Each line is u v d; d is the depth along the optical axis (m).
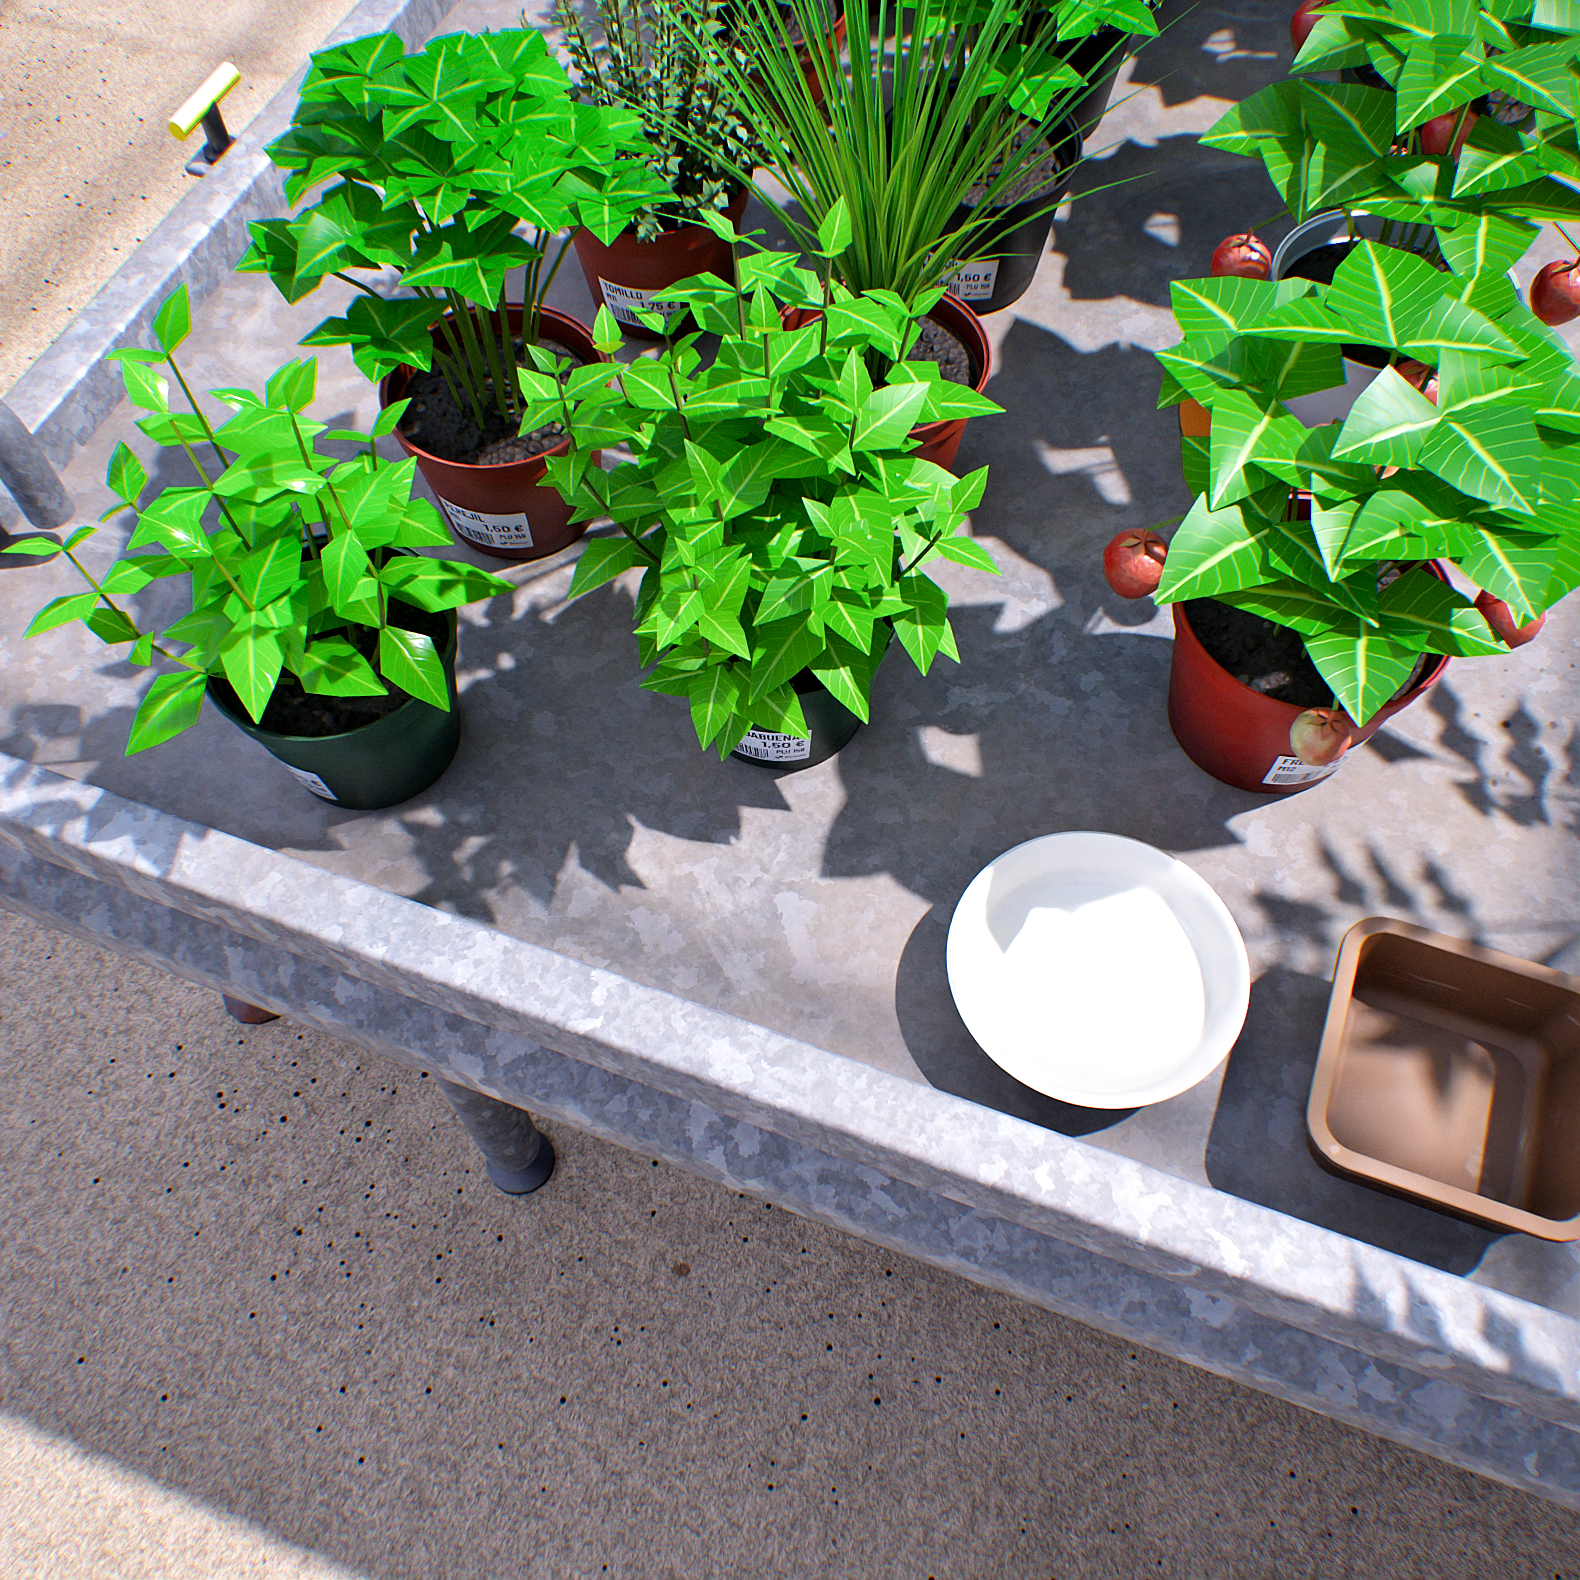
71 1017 1.398
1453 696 0.715
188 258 0.834
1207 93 0.954
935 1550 1.167
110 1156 1.331
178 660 0.571
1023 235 0.800
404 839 0.678
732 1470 1.197
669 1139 0.656
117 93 2.114
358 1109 1.352
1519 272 0.867
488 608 0.745
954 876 0.667
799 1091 0.582
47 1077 1.368
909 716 0.711
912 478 0.605
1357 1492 1.187
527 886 0.665
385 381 0.709
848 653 0.600
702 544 0.523
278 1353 1.244
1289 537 0.534
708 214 0.534
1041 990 0.631
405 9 0.954
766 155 0.738
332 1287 1.272
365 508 0.517
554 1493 1.189
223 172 0.867
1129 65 0.969
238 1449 1.207
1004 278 0.827
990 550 0.762
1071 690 0.718
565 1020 0.598
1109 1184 0.563
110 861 0.638
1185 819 0.681
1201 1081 0.618
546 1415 1.219
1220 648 0.631
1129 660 0.727
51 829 0.644
